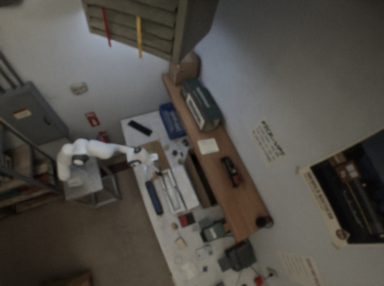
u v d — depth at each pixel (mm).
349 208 556
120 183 2372
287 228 955
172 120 1939
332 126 564
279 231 1037
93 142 1025
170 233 1430
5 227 1678
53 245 1789
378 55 341
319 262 746
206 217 1554
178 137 1846
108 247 1963
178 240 1382
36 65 870
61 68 994
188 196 1542
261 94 874
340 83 485
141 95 1646
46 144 1586
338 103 516
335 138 564
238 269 1283
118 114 1748
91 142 1017
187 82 1278
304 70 600
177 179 1593
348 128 505
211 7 540
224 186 1128
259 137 996
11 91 864
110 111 1648
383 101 370
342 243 602
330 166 611
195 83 1290
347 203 562
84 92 1285
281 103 770
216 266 1368
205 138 1264
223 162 1153
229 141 1295
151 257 2023
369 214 476
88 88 1270
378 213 442
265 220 1064
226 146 1270
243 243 1414
